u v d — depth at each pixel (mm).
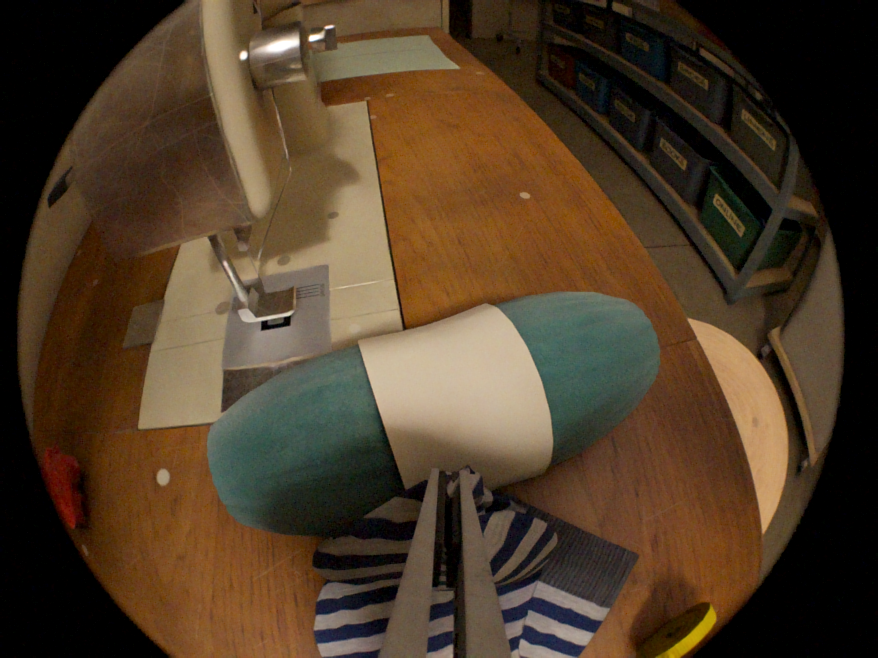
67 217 295
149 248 144
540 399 138
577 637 140
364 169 353
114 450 195
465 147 374
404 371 140
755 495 169
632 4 1068
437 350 146
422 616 51
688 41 2988
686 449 195
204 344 243
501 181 338
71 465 156
